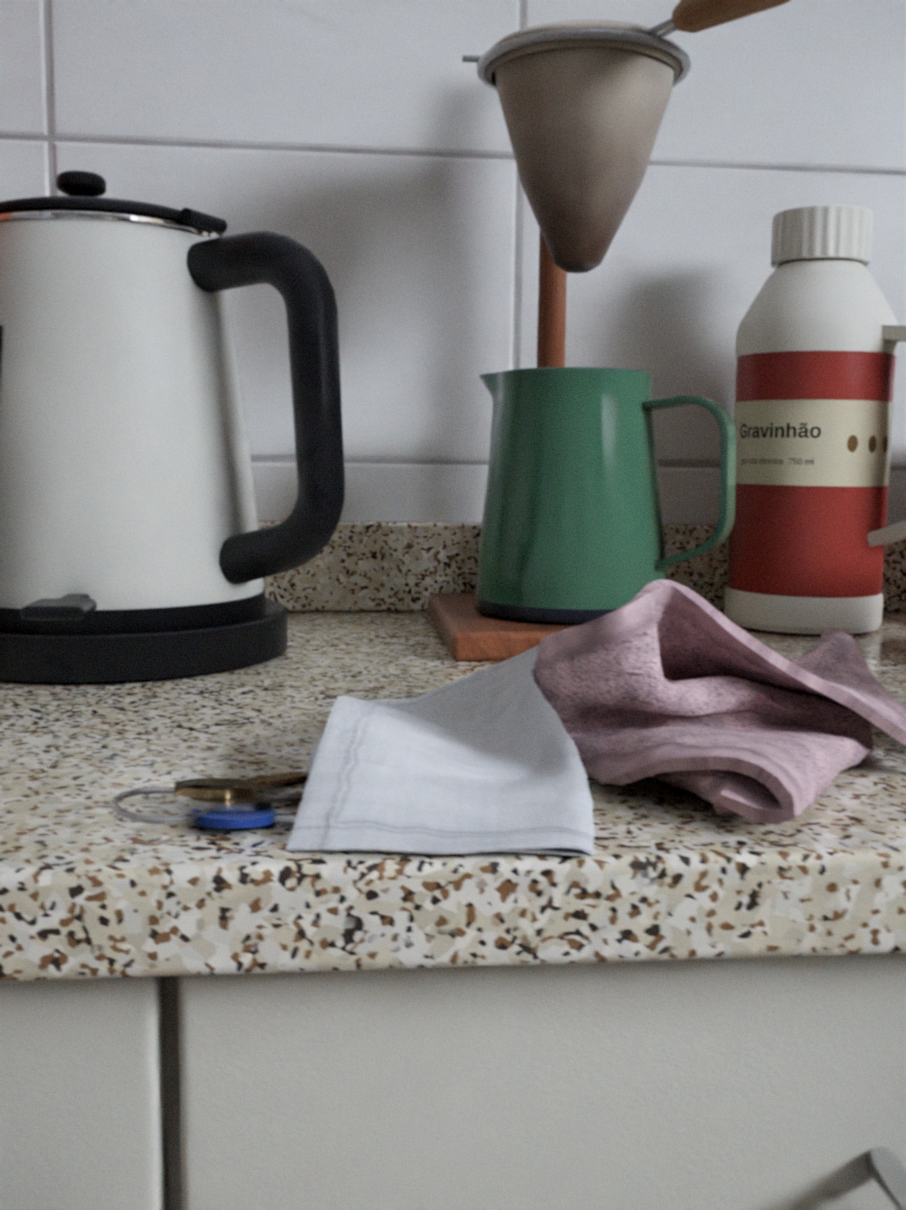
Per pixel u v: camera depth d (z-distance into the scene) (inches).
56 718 18.00
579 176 24.08
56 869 11.59
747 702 15.57
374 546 30.27
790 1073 13.45
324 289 20.77
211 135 29.25
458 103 29.75
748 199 30.81
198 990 12.60
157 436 21.09
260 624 22.44
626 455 24.31
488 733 15.91
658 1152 13.41
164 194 29.32
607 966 13.05
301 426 20.99
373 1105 12.98
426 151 29.82
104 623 20.80
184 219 21.37
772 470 27.20
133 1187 12.82
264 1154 12.93
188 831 12.75
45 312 20.57
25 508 20.69
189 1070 12.71
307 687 20.63
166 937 11.68
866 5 30.46
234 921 11.73
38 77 28.67
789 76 30.50
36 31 28.53
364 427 30.57
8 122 28.73
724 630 15.26
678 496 31.66
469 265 30.30
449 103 29.73
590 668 14.62
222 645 21.57
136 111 29.00
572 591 24.11
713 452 31.60
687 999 13.20
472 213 30.14
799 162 30.82
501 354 30.68
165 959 11.71
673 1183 13.48
